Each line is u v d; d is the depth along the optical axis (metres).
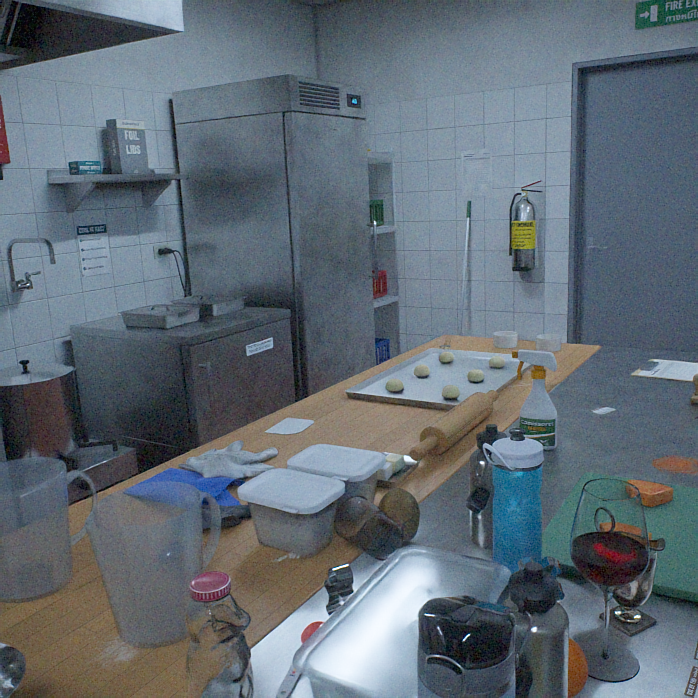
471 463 1.179
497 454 1.005
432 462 1.570
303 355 3.804
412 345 5.179
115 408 3.415
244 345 3.367
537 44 4.292
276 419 1.919
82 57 3.479
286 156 3.610
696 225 4.142
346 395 2.110
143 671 0.922
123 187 3.746
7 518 2.432
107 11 2.302
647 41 3.982
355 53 4.932
